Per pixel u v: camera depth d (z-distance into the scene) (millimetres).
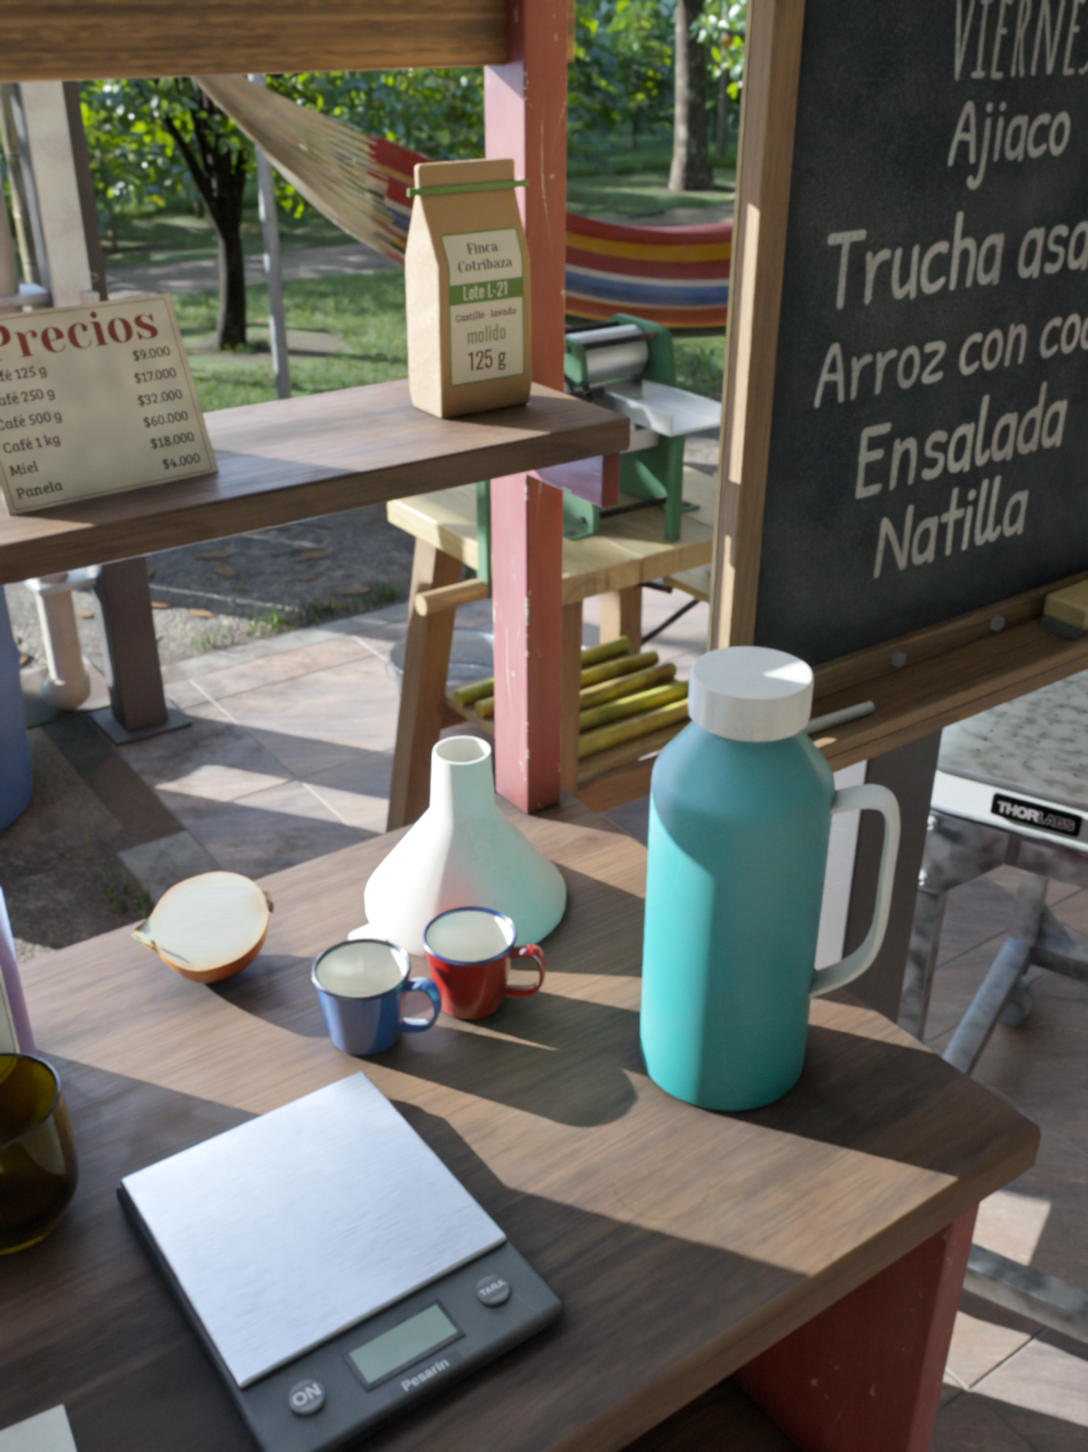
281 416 891
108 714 3227
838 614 1083
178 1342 704
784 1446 1085
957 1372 1711
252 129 2804
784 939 791
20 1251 754
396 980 911
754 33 832
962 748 1479
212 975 927
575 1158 814
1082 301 1109
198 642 3599
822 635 1081
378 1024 875
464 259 847
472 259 850
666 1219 774
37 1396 677
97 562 719
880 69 892
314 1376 670
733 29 7932
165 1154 817
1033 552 1207
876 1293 946
